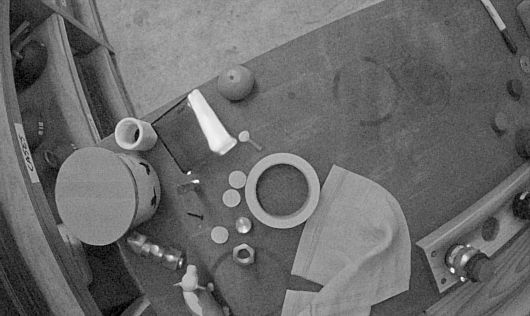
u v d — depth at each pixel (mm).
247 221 495
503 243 475
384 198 511
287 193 516
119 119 1262
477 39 525
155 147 518
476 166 517
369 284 500
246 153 518
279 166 517
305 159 518
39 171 865
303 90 521
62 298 489
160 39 1414
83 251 848
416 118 520
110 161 395
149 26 1416
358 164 517
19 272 469
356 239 511
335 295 494
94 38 1200
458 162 518
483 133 519
